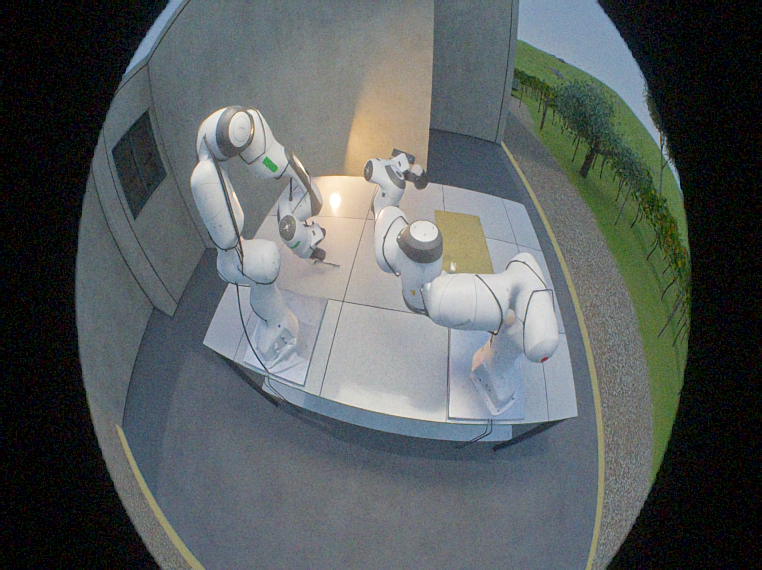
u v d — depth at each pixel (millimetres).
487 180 3224
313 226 813
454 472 1259
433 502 1161
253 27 815
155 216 1495
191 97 1077
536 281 442
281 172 571
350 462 1334
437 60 3348
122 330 1261
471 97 3717
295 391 1366
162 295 1751
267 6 721
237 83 1117
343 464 1325
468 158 3649
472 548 931
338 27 912
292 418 1487
